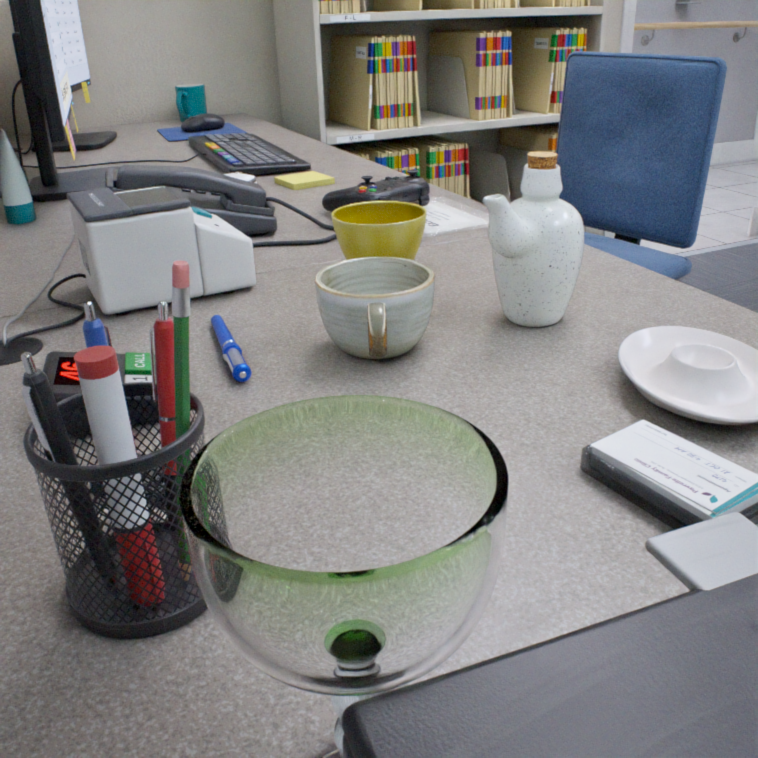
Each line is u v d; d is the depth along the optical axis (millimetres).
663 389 549
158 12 2009
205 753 301
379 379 601
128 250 719
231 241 765
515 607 370
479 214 1055
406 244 773
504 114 2205
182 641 356
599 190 1909
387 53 1990
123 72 2032
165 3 2007
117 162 1524
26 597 386
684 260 1761
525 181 644
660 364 574
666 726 151
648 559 398
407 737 151
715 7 4524
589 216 1955
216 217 850
